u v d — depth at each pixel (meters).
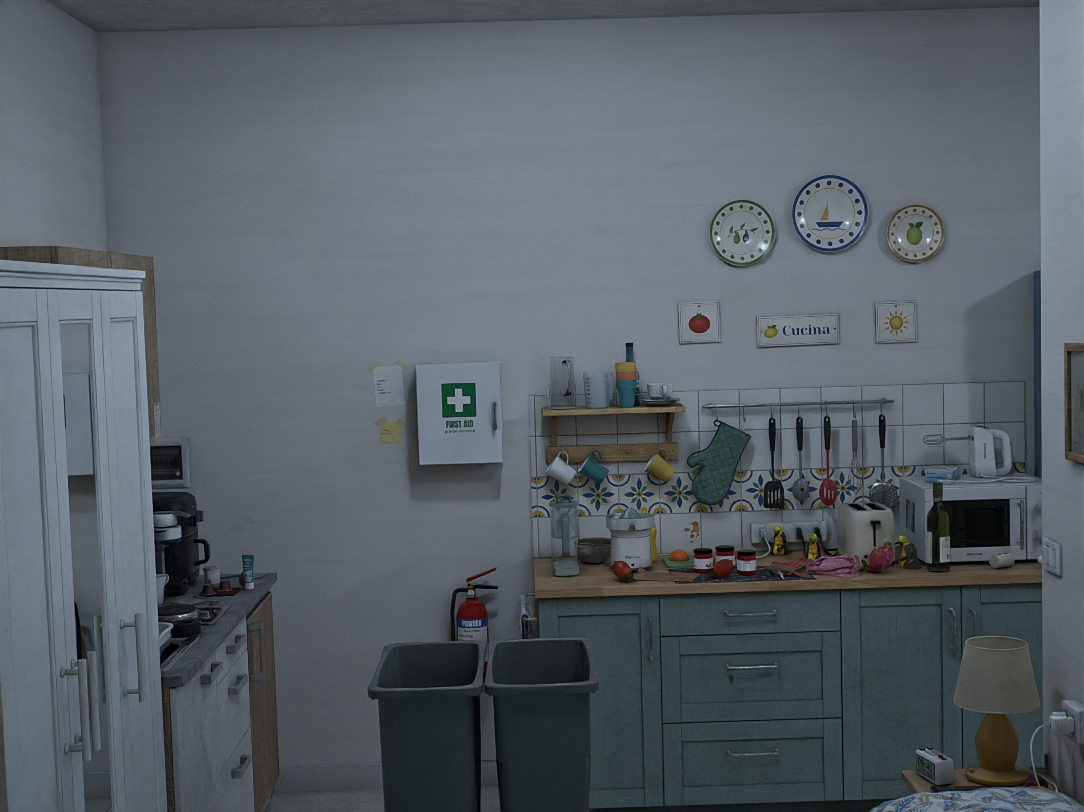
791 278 5.532
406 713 3.653
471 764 3.685
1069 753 3.725
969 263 5.535
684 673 5.032
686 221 5.512
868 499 5.584
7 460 2.848
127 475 3.694
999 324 5.553
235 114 5.466
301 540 5.583
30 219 4.644
